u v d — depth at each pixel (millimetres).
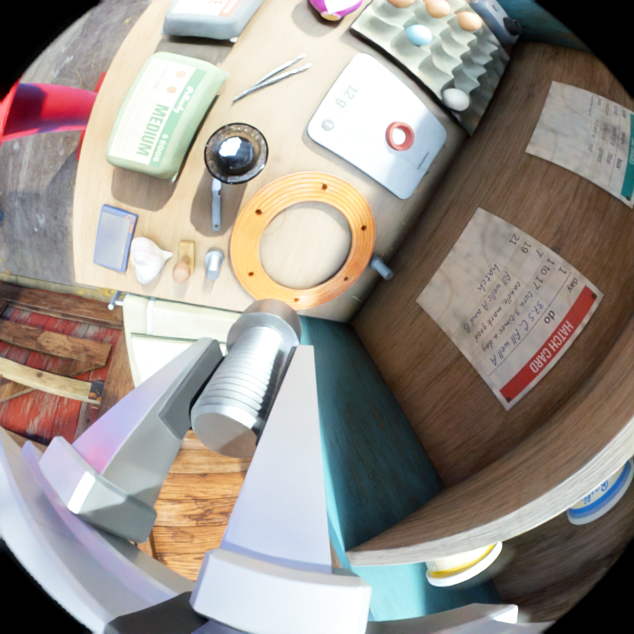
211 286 367
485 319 281
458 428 287
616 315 106
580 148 109
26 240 489
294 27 128
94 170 166
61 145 359
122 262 263
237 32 101
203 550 407
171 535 396
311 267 412
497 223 267
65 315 721
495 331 265
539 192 199
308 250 387
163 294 340
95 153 151
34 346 490
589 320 144
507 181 245
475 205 303
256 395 51
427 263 387
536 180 199
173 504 486
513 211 243
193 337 423
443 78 191
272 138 246
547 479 62
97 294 952
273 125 233
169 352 407
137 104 111
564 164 146
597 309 134
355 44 161
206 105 161
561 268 181
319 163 290
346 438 286
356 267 421
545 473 70
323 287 428
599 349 127
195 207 274
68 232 658
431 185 364
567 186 154
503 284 260
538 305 211
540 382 196
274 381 64
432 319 366
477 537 73
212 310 425
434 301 364
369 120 245
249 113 211
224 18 72
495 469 172
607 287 119
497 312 265
